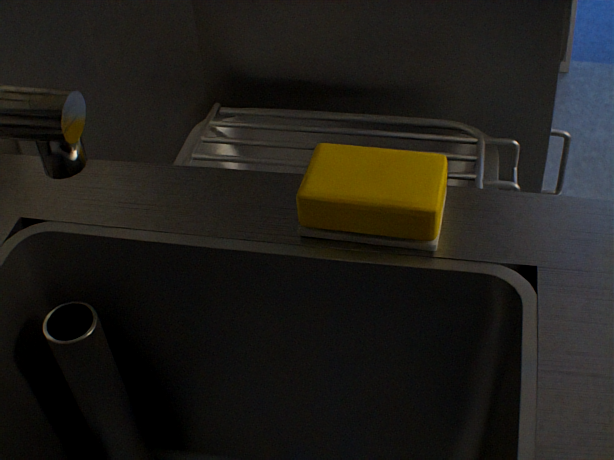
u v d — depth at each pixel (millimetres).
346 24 1132
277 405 664
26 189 622
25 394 594
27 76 703
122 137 933
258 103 1261
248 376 645
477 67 1133
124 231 574
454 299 539
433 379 599
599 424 415
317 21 1139
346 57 1170
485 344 558
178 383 675
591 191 1955
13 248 570
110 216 587
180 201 595
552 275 509
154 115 1025
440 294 539
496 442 533
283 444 704
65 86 780
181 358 650
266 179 609
